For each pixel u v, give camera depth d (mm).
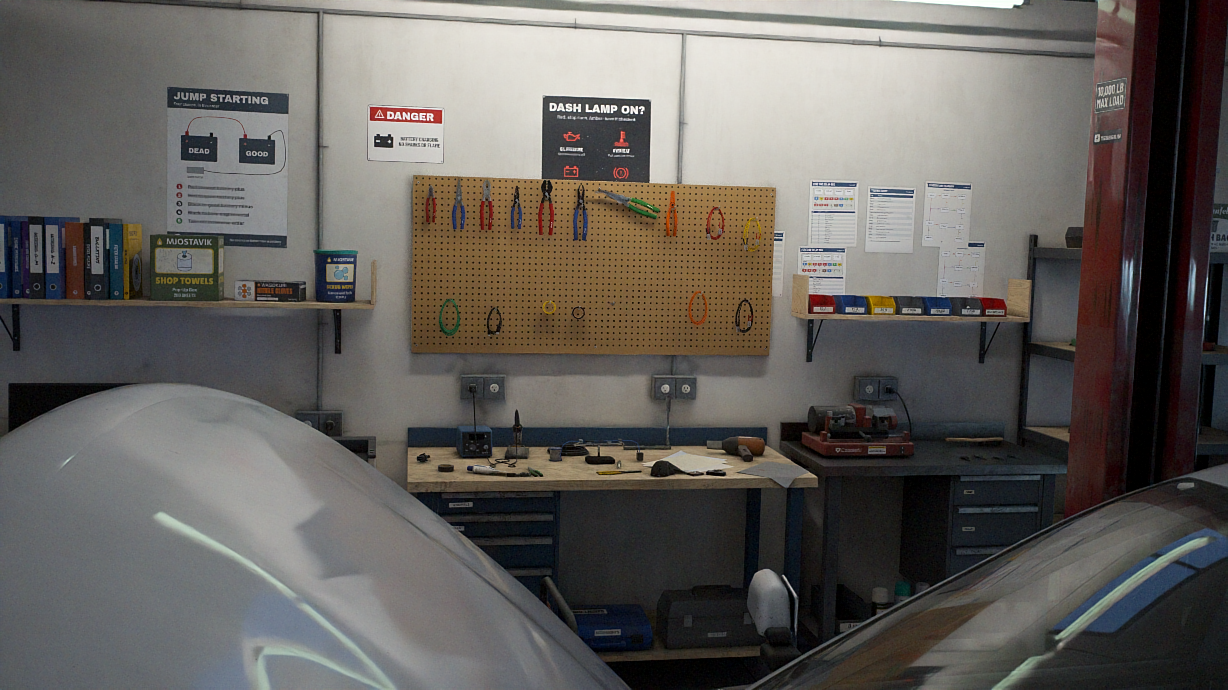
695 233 4783
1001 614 4959
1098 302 3157
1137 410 3320
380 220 4596
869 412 5035
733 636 4479
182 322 4506
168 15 4386
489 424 4753
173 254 4201
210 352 4535
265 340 4566
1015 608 5252
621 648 4399
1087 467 3200
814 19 4818
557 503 4207
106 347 4466
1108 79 3123
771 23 4789
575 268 4711
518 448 4508
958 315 4860
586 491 4852
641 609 4589
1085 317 3217
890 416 4746
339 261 4345
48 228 4101
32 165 4356
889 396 4977
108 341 4465
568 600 4886
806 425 4968
